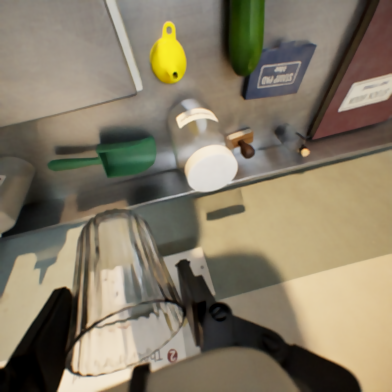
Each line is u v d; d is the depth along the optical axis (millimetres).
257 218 415
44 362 78
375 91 421
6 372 68
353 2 305
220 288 337
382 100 446
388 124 512
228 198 458
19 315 347
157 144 426
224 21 286
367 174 456
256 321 301
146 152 433
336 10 308
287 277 336
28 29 191
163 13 264
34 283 380
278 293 322
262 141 489
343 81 384
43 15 186
